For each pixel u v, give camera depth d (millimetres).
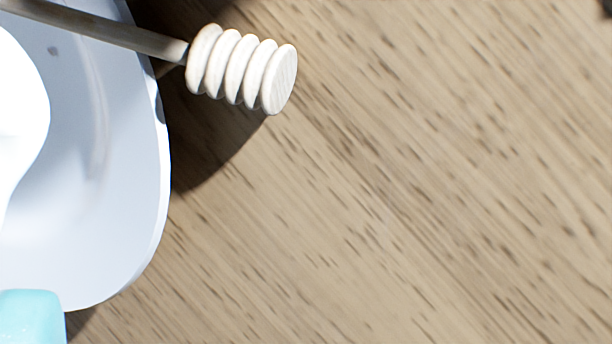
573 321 407
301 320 476
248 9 425
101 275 498
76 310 549
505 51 378
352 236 443
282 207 456
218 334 505
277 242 465
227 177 464
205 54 414
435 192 415
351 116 420
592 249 392
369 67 408
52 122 492
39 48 478
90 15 430
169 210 489
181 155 472
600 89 366
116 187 474
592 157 377
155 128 444
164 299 514
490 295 421
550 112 379
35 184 515
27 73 193
